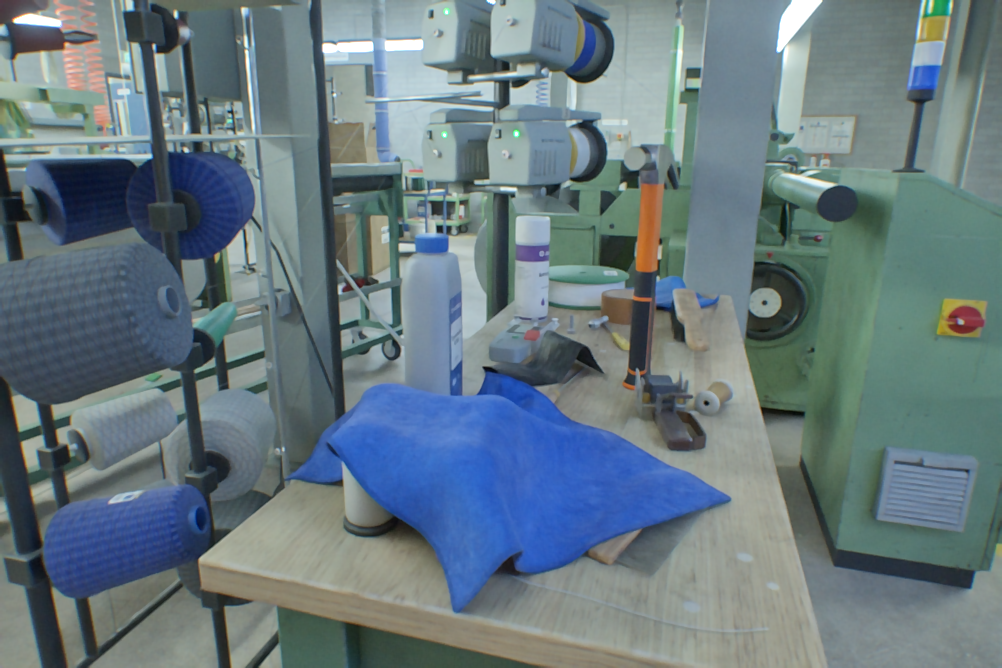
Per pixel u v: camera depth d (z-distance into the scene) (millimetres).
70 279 661
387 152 5144
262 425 1187
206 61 1892
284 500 605
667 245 3307
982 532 1672
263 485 2219
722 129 1673
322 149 1339
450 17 1653
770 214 2808
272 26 1948
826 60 7461
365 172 3074
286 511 587
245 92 2029
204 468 1068
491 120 1849
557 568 510
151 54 897
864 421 1684
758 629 447
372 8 4871
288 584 497
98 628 1552
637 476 648
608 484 635
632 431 763
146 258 715
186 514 787
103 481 2236
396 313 3520
